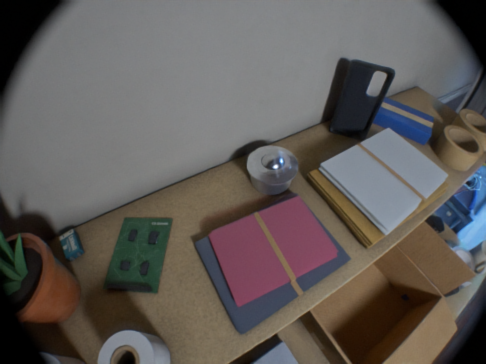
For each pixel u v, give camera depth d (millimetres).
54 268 254
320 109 507
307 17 324
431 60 605
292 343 585
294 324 614
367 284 667
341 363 479
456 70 758
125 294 314
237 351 276
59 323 284
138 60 256
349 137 510
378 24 402
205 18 259
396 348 450
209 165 452
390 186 373
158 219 385
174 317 299
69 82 231
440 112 584
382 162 404
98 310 299
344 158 410
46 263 237
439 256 498
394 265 623
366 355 544
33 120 234
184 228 377
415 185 375
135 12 218
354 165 400
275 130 479
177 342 281
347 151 420
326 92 475
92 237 365
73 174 312
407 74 591
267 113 431
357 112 467
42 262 249
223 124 396
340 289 661
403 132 510
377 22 397
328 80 451
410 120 503
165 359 252
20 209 297
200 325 294
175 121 343
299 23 326
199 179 438
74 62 220
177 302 310
